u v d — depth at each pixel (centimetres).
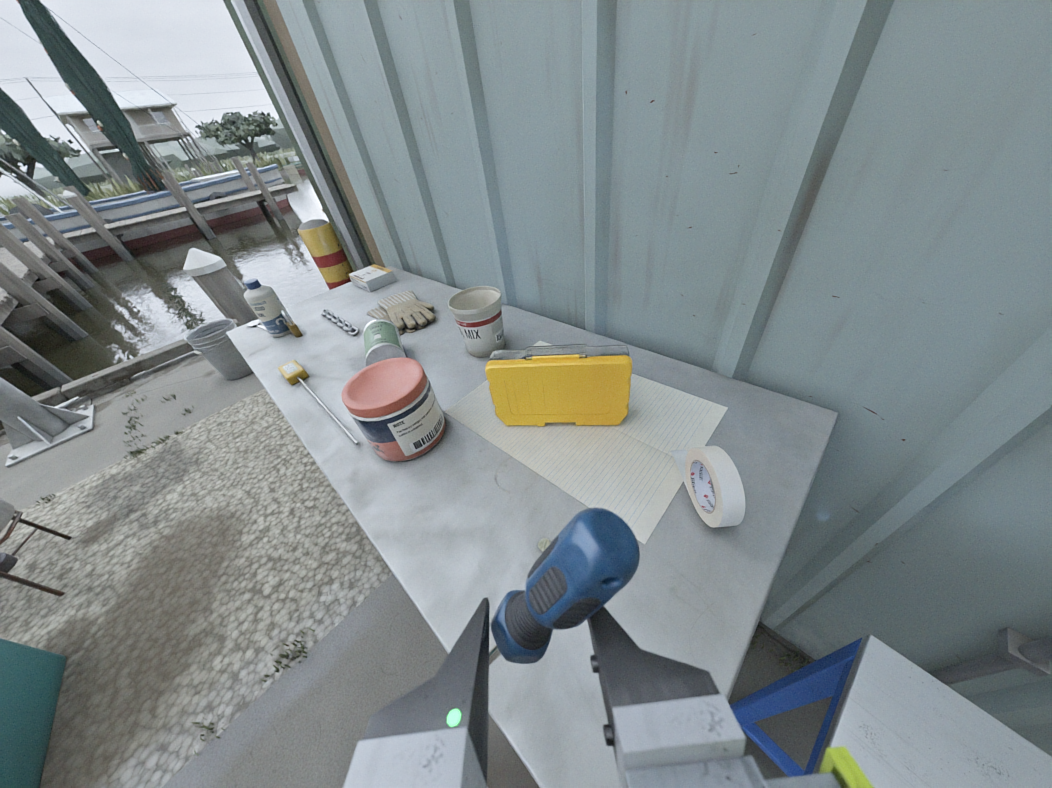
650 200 56.9
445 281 115.3
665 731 10.5
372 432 52.3
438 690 12.7
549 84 58.0
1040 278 35.0
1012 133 31.7
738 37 40.1
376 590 122.8
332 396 74.7
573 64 53.8
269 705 101.9
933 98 33.5
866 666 36.4
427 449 57.6
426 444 56.9
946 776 30.5
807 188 42.1
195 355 294.1
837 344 49.9
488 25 59.7
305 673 106.7
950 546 54.4
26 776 94.3
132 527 160.3
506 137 69.7
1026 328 37.3
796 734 83.4
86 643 123.0
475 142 73.3
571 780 28.2
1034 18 28.4
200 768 93.6
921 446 49.7
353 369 82.2
